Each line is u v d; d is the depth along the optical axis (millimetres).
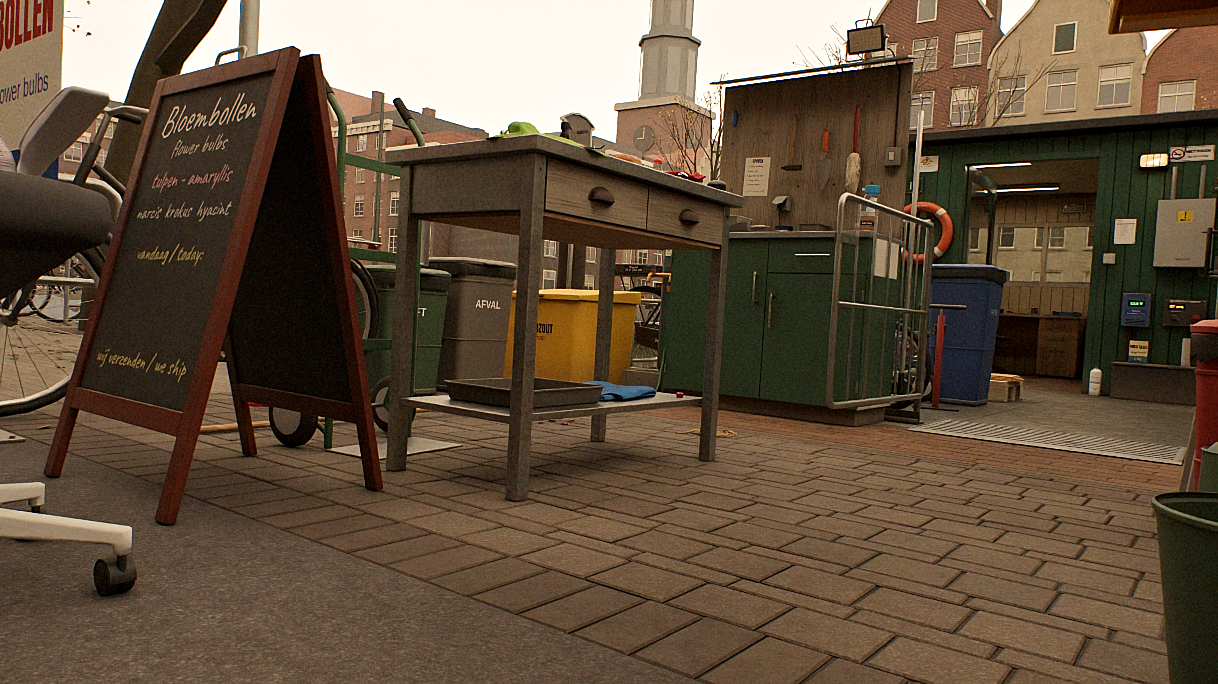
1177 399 6629
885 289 4013
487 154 2019
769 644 1196
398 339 2246
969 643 1246
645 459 2672
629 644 1167
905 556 1702
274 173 1981
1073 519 2146
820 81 4399
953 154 7927
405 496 1983
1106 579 1626
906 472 2714
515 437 1983
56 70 1976
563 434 3114
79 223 1120
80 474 2004
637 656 1129
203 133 1915
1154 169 6957
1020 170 8997
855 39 4150
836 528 1906
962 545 1839
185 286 1795
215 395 3674
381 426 2900
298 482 2059
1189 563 943
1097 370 7083
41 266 1255
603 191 2134
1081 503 2366
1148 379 6747
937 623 1323
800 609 1349
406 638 1141
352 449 2518
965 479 2643
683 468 2560
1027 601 1458
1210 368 1827
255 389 2244
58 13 1971
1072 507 2302
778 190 4540
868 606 1388
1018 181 9640
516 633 1180
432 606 1267
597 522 1836
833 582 1502
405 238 2232
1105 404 6157
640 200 2298
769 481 2427
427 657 1083
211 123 1902
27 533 1189
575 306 4643
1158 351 6931
